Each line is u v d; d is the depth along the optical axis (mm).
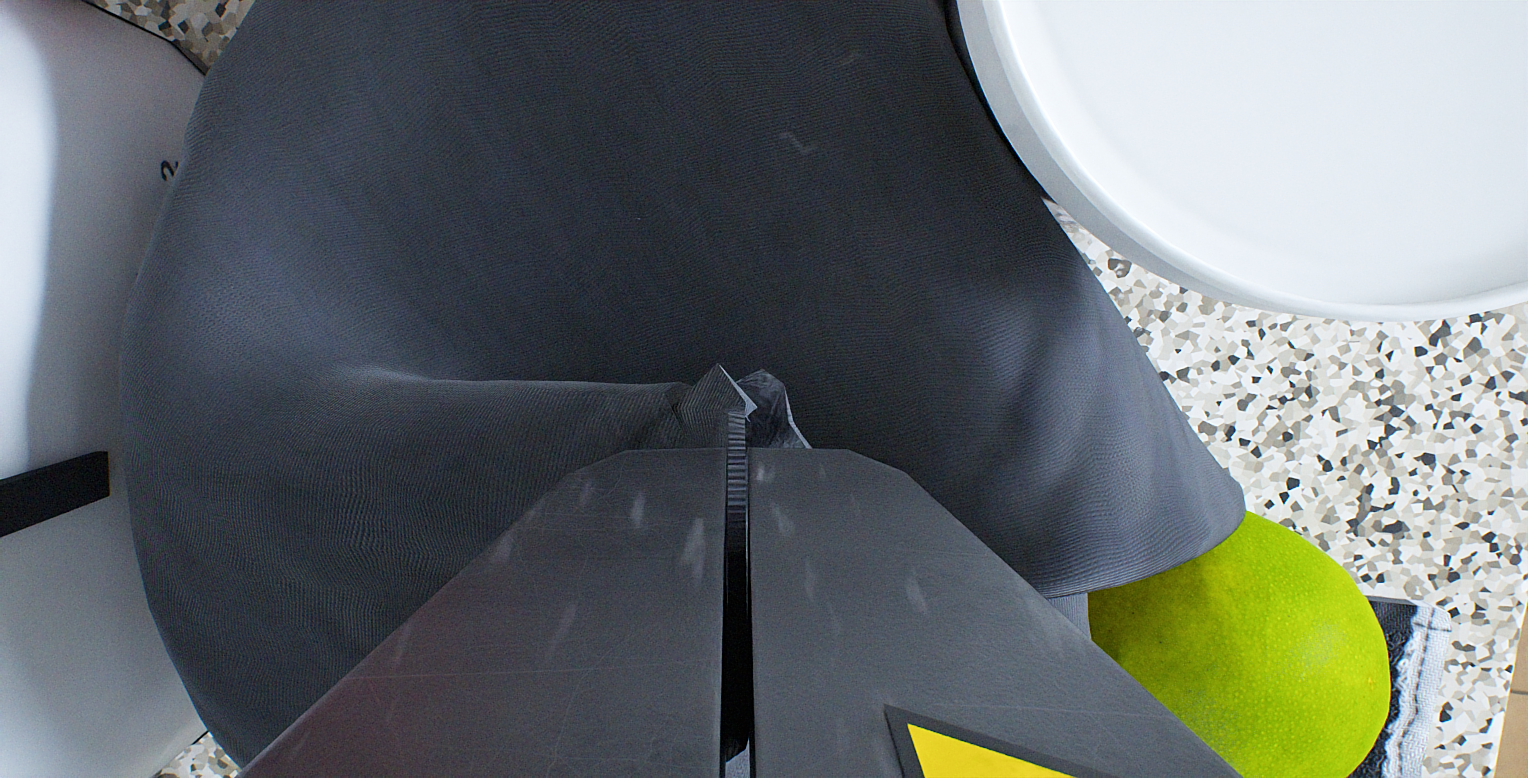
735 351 149
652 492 93
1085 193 122
